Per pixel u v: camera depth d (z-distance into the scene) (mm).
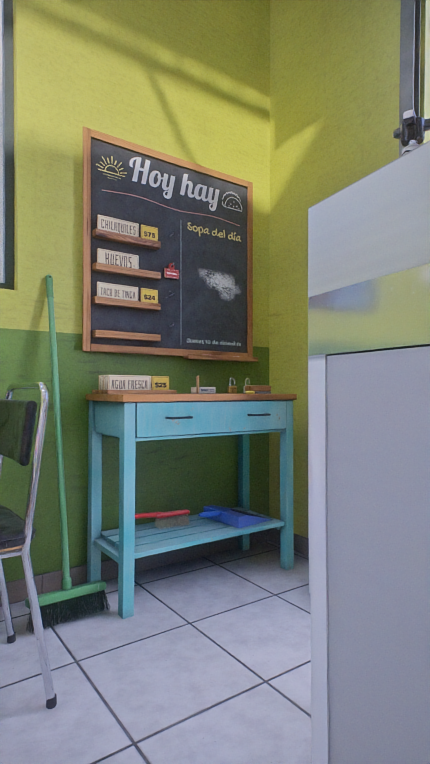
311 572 398
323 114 2303
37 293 1899
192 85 2333
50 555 1917
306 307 2377
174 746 1104
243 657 1461
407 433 312
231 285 2424
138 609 1775
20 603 1831
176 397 1820
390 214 325
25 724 1179
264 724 1175
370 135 2081
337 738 372
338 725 371
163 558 2202
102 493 2044
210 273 2350
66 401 1959
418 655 305
